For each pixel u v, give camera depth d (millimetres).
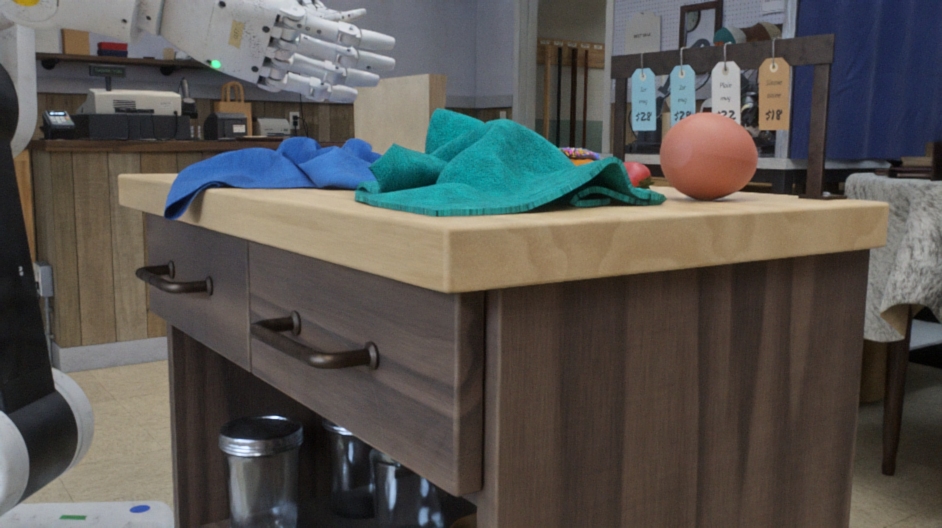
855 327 628
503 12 6543
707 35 4996
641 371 506
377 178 542
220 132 4066
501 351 445
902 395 2476
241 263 686
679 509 541
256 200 594
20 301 1074
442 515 1009
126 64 5358
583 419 484
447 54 6721
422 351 469
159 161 3615
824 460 626
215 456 976
